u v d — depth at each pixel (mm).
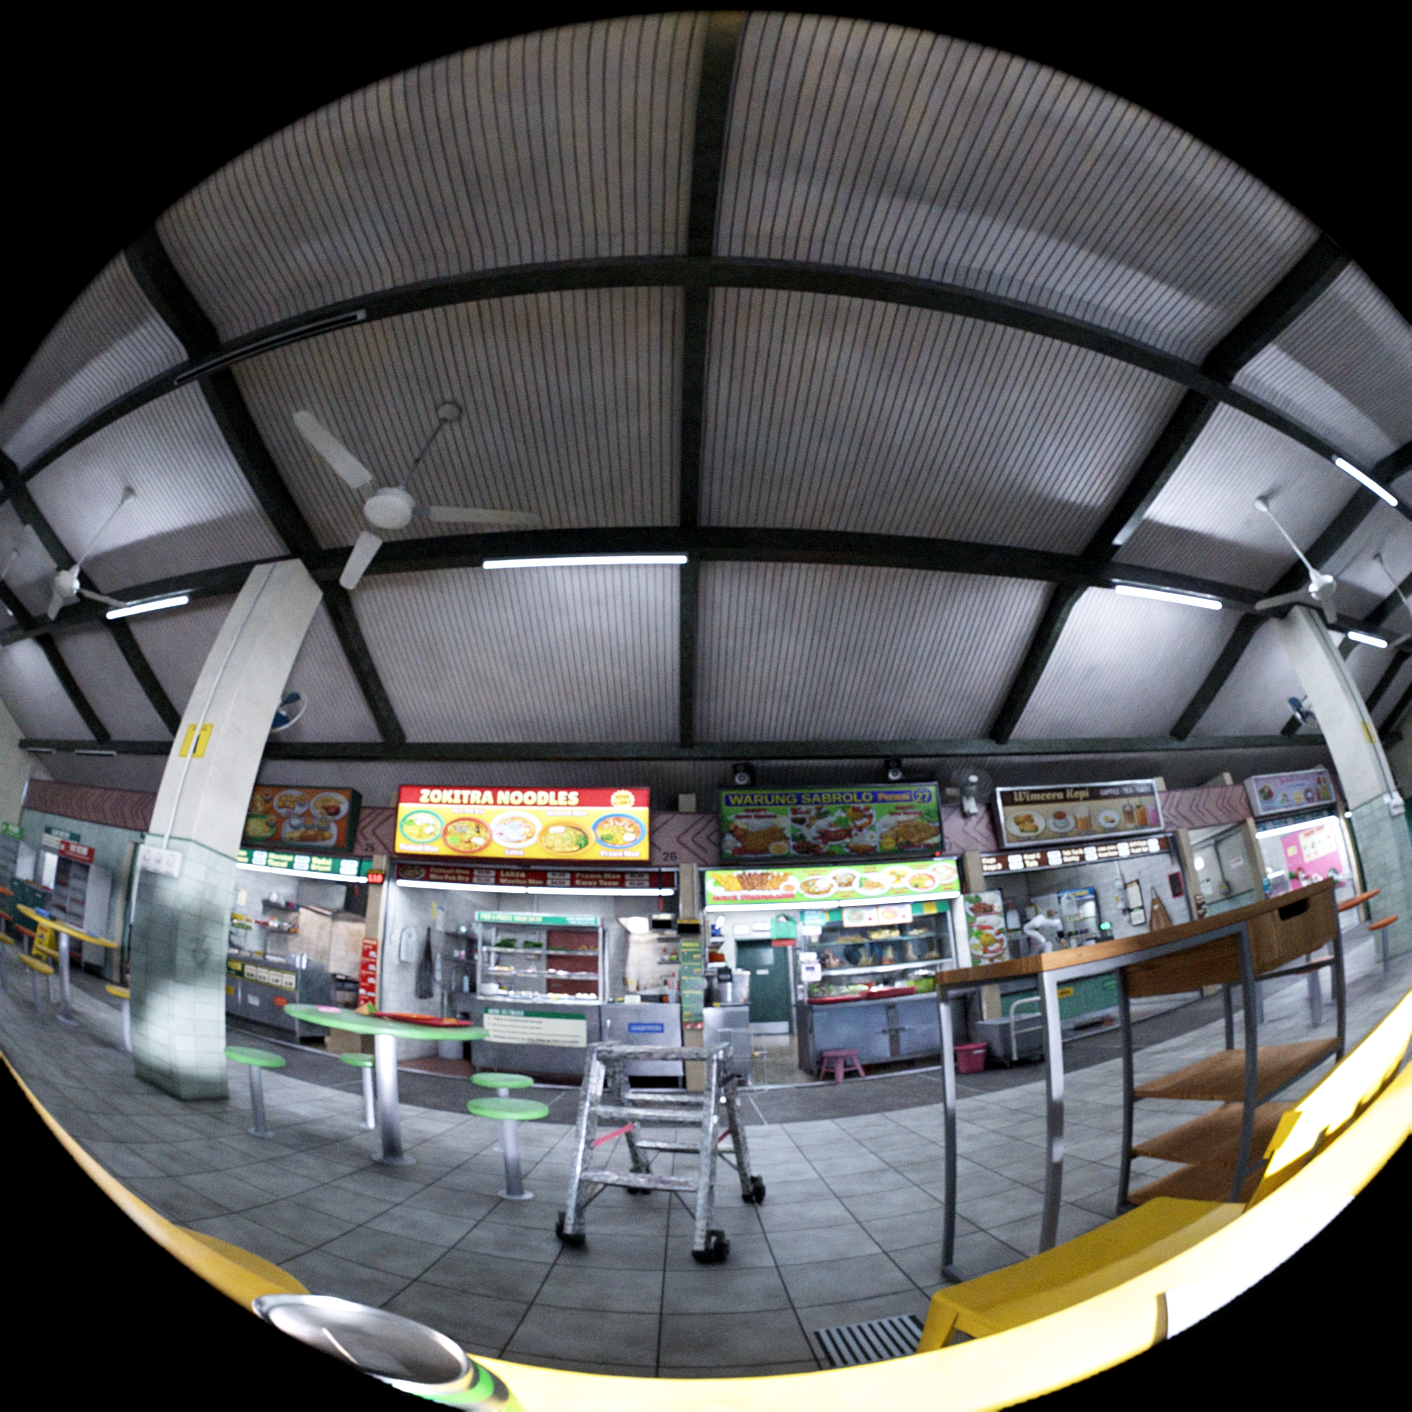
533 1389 70
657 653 4657
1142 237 1371
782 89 909
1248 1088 720
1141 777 6389
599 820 5175
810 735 5446
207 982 1967
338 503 3144
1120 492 3277
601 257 1787
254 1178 972
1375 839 2701
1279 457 2635
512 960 7850
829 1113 3113
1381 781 2749
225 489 2769
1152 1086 1098
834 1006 4686
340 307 1623
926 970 6027
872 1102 3315
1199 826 5658
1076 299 1987
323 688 4636
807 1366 475
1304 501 2953
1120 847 5595
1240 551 3652
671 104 1002
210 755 2337
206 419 2200
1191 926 915
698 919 4865
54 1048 924
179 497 2681
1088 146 869
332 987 6437
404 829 4987
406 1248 880
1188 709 5447
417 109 689
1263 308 1432
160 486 2523
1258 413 2018
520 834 5071
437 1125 2404
